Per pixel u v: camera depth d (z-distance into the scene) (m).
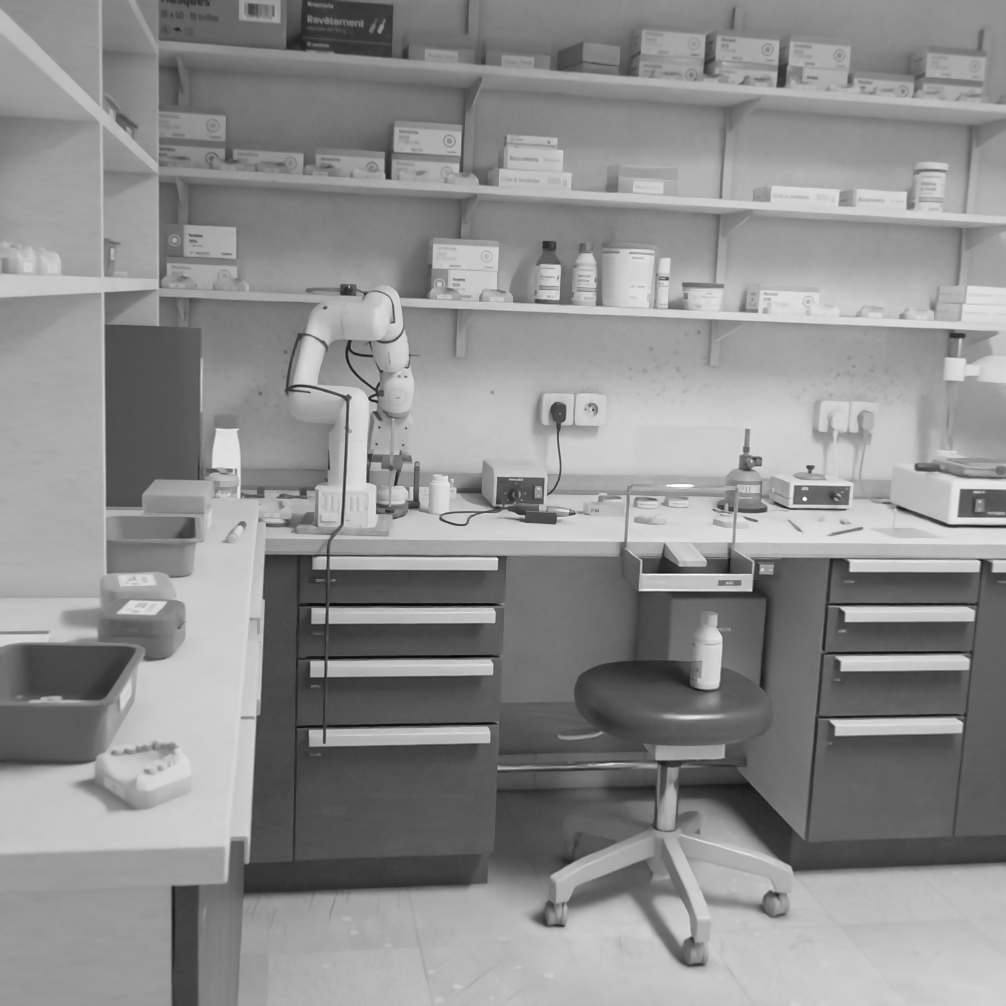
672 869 2.618
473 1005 2.333
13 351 1.529
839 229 3.256
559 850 3.000
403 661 2.614
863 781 2.859
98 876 0.898
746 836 3.125
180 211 2.956
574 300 3.050
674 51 2.990
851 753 2.842
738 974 2.481
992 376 3.149
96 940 0.916
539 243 3.127
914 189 3.141
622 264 2.980
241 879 2.280
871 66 3.198
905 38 3.201
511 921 2.651
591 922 2.661
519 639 3.260
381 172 2.836
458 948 2.533
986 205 3.314
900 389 3.360
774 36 3.024
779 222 3.225
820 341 3.298
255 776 2.610
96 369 1.550
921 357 3.355
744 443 3.095
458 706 2.661
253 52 2.715
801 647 2.905
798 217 3.176
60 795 0.986
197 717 1.175
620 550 2.640
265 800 2.622
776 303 3.090
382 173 2.837
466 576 2.616
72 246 1.521
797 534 2.809
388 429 2.941
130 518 1.852
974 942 2.648
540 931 2.614
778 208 2.975
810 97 2.944
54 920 0.908
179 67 2.770
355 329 2.669
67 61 1.485
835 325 3.298
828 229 3.250
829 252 3.261
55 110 1.410
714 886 2.850
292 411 2.633
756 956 2.552
